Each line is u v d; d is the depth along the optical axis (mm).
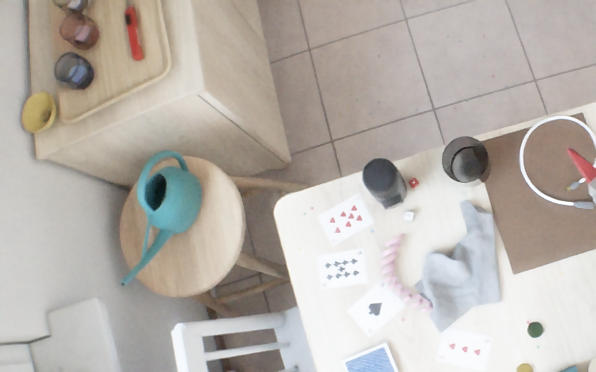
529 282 1077
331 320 1068
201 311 1721
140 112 1059
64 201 1145
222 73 1240
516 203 1090
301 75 1901
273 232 1835
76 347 973
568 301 1072
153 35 1076
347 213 1091
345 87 1894
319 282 1077
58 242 1087
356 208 1093
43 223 1049
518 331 1066
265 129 1495
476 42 1912
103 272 1237
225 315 1685
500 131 1112
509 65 1902
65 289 1071
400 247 1085
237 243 1200
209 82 1137
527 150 1103
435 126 1877
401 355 1061
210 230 1204
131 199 1211
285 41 1917
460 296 1065
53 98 1035
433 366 1058
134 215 1207
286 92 1894
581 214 1088
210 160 1462
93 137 1072
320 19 1927
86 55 1073
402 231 1089
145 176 1028
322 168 1861
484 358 1059
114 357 985
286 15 1930
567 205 1090
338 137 1874
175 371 1442
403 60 1905
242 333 1795
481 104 1885
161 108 1076
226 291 1812
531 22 1922
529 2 1931
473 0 1935
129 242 1199
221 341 1772
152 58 1069
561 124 1109
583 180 1088
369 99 1889
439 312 1039
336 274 1077
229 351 1092
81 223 1195
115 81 1064
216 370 1693
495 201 1091
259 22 1730
